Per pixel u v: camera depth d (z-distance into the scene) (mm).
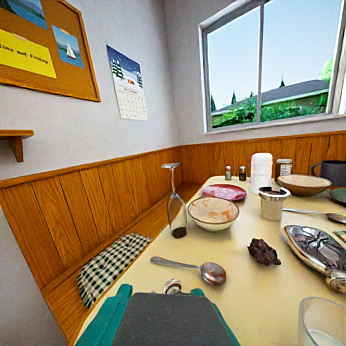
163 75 1317
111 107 840
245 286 236
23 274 528
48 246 578
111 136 845
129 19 946
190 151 1531
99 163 751
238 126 1302
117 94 867
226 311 205
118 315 79
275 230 356
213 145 1374
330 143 936
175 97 1476
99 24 764
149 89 1144
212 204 459
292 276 242
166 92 1369
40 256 557
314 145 981
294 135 1015
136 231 866
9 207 482
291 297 213
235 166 1313
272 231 354
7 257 492
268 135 1124
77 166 657
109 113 830
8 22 476
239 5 1054
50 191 580
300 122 1001
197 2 1147
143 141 1095
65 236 631
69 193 641
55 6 587
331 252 237
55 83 593
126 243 746
